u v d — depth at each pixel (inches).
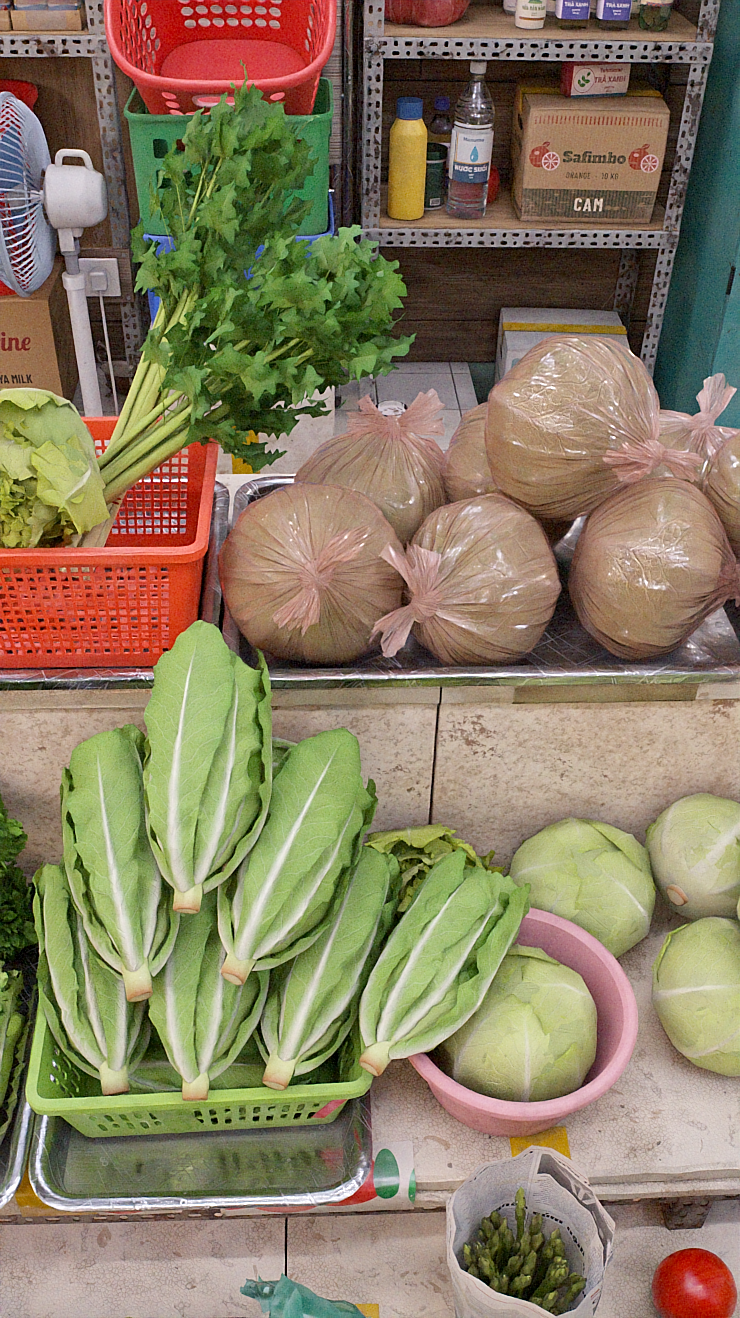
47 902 45.74
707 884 49.94
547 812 54.44
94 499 44.40
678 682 48.86
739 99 93.63
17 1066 47.08
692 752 52.32
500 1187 43.09
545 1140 46.69
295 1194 43.24
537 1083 44.23
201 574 51.89
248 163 45.88
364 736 50.74
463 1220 42.43
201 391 44.73
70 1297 47.94
